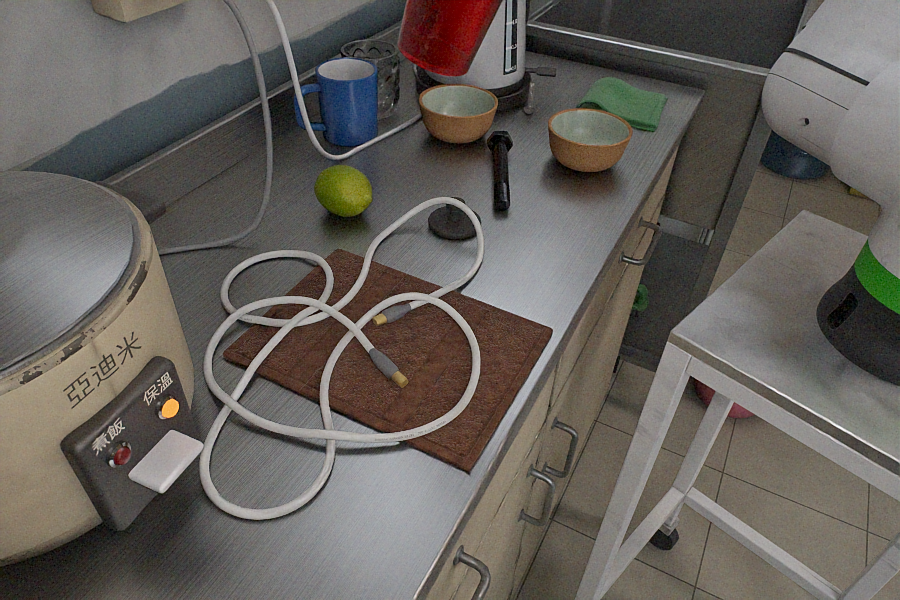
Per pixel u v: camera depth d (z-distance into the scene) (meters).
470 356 0.586
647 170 0.862
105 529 0.453
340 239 0.720
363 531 0.459
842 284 0.659
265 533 0.455
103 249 0.398
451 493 0.485
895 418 0.582
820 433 0.591
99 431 0.372
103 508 0.398
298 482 0.487
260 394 0.549
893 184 0.569
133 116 0.718
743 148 1.131
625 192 0.818
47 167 0.649
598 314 0.899
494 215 0.767
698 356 0.648
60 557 0.437
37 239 0.383
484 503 0.603
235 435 0.517
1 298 0.350
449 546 0.459
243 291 0.648
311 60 0.958
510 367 0.578
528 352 0.593
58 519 0.393
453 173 0.837
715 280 2.019
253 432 0.520
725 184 1.181
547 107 0.997
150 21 0.698
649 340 1.530
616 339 1.298
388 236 0.727
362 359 0.578
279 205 0.766
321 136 0.899
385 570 0.438
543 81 1.072
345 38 1.014
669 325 1.572
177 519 0.461
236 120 0.808
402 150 0.878
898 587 1.297
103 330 0.365
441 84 0.972
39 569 0.430
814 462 1.517
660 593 1.269
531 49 1.208
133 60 0.695
